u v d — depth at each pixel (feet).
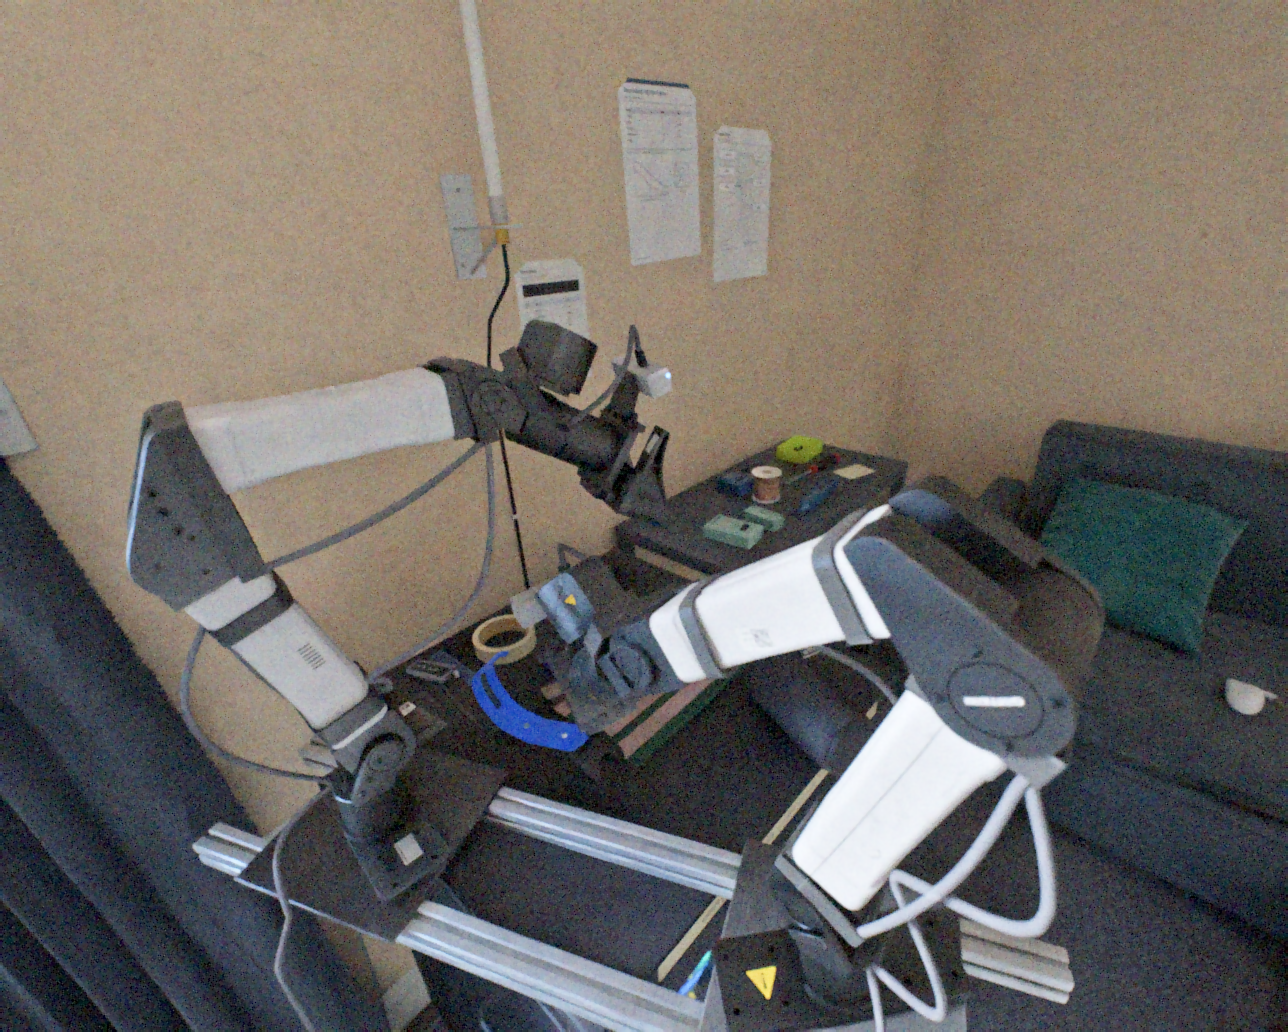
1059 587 0.993
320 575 2.956
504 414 1.818
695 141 3.976
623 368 1.920
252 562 1.488
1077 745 4.583
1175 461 5.461
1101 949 4.360
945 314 6.929
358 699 1.864
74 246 2.054
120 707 2.114
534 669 3.037
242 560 1.474
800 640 1.197
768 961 1.671
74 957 2.246
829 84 4.865
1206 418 5.726
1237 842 4.088
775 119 4.501
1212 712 4.419
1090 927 4.493
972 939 1.761
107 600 2.377
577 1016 1.709
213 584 1.472
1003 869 4.911
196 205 2.255
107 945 2.419
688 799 2.322
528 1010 2.052
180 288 2.285
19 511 1.846
